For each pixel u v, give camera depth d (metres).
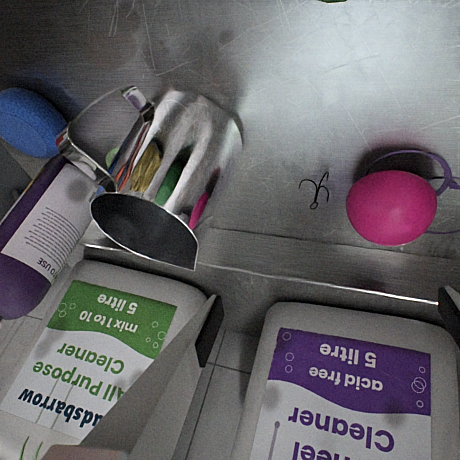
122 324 0.413
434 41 0.204
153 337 0.402
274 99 0.264
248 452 0.324
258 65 0.247
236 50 0.243
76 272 0.463
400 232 0.263
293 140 0.289
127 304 0.426
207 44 0.245
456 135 0.246
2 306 0.315
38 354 0.402
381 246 0.364
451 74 0.216
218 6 0.223
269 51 0.237
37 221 0.341
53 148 0.343
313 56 0.231
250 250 0.396
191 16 0.233
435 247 0.342
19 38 0.287
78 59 0.287
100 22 0.255
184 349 0.117
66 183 0.368
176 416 0.105
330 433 0.310
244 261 0.390
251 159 0.320
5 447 0.352
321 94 0.250
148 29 0.249
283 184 0.333
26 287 0.323
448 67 0.213
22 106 0.314
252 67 0.249
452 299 0.124
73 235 0.367
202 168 0.249
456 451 0.295
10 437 0.356
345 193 0.320
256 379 0.362
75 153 0.225
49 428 0.358
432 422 0.300
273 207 0.364
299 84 0.249
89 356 0.395
